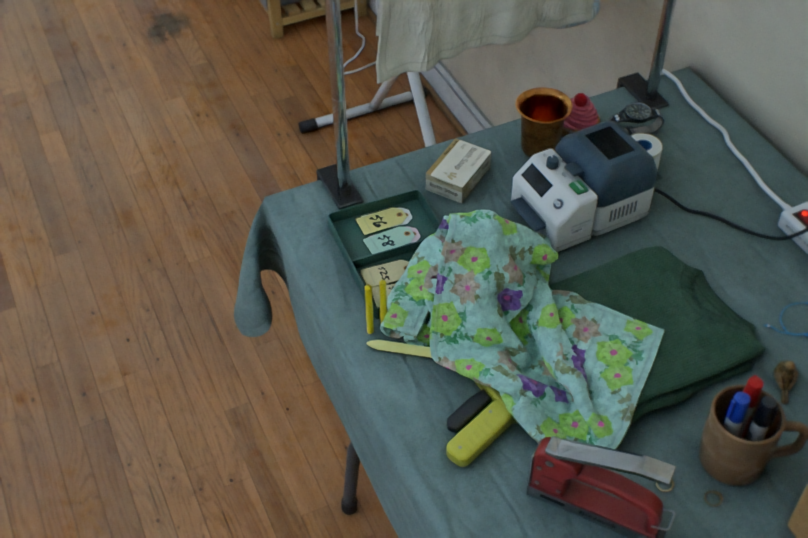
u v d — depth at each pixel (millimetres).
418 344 1392
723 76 1762
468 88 2767
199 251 2555
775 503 1234
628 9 1960
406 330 1371
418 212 1567
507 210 1573
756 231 1538
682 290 1431
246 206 2661
